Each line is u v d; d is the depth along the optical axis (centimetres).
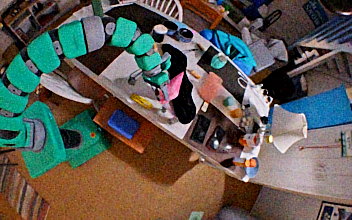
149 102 60.7
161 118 62.7
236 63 87.8
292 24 157.4
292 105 100.4
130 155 124.3
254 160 66.0
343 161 24.8
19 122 16.5
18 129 16.8
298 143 74.3
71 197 94.9
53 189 89.3
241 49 78.0
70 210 90.1
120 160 120.4
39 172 37.0
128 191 115.8
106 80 58.4
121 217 106.5
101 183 109.6
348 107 29.5
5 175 62.2
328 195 25.6
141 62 35.6
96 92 83.7
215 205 138.3
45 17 100.5
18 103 14.6
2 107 11.2
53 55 16.5
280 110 55.6
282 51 137.3
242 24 203.5
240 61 85.8
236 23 208.3
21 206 62.1
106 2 67.4
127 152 124.0
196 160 142.5
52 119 48.5
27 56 12.3
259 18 174.8
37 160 37.7
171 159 135.0
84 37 19.3
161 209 120.4
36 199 76.1
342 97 36.8
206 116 69.8
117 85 59.6
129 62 63.5
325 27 69.5
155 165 129.2
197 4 153.4
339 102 39.8
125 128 79.2
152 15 74.9
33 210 69.3
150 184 123.7
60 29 14.5
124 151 123.3
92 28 19.0
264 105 89.2
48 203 81.3
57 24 119.3
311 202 67.8
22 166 78.7
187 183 134.5
